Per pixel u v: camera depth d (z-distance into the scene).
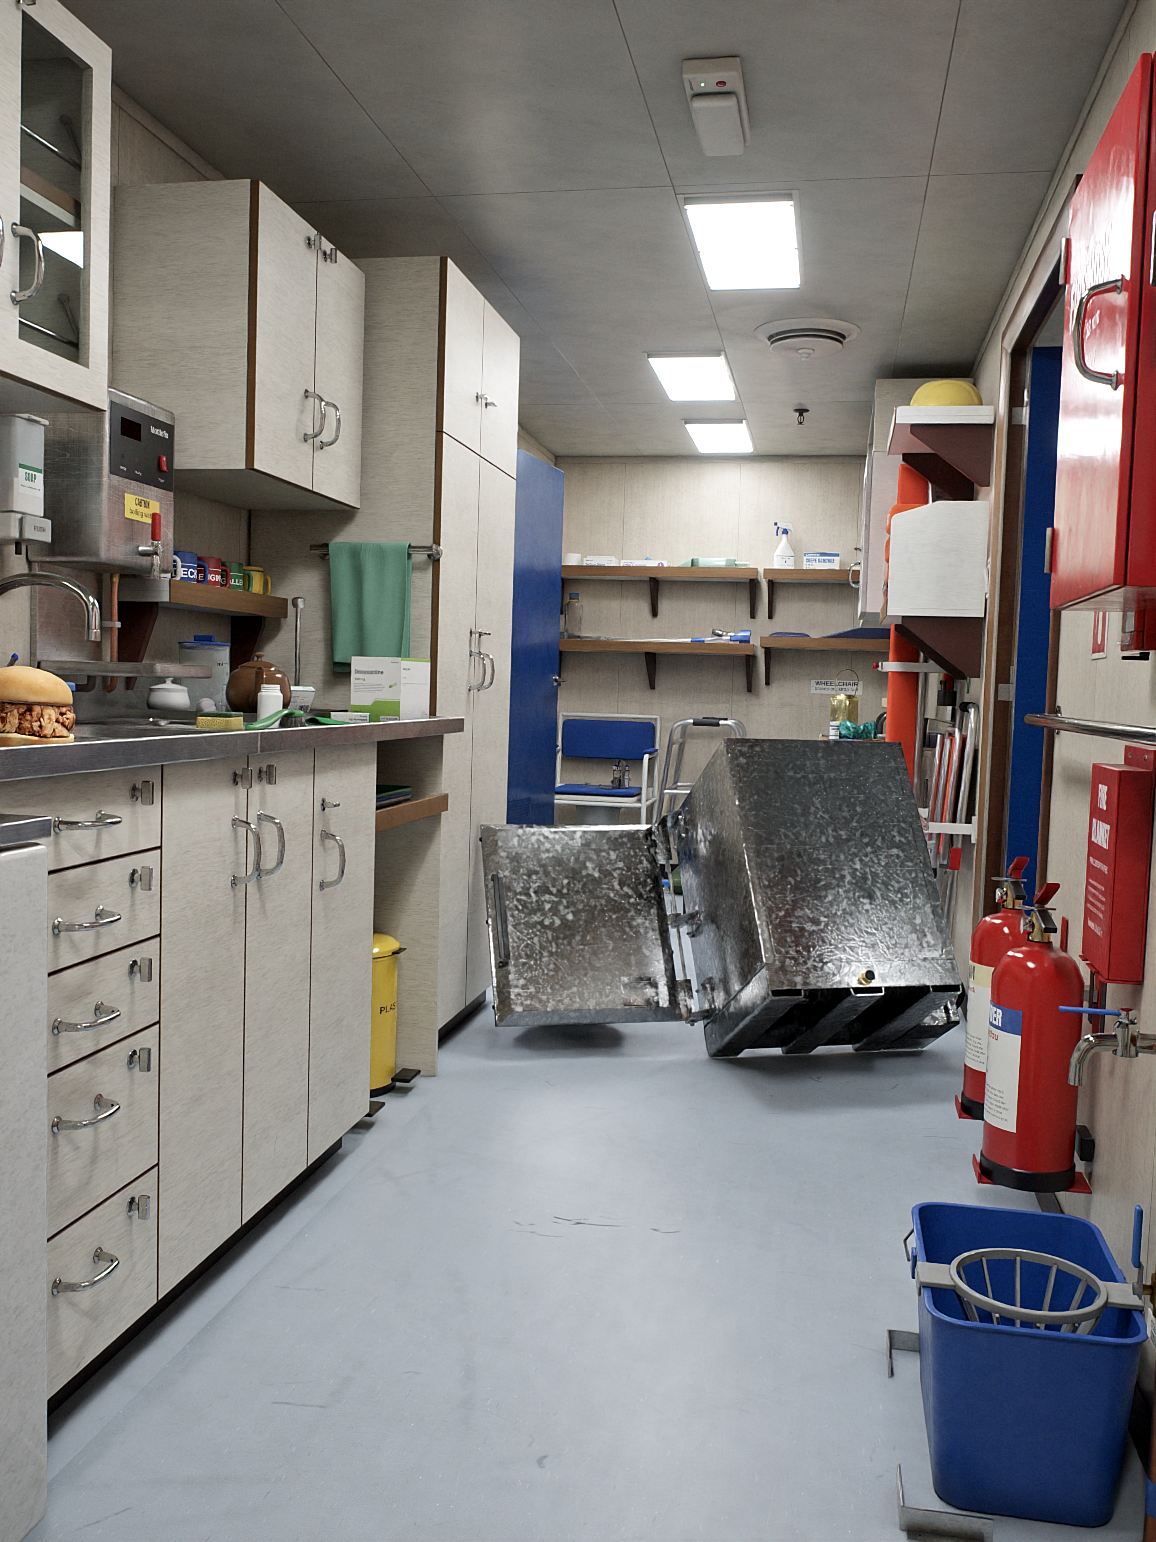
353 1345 1.978
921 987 3.321
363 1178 2.643
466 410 3.476
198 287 2.689
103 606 2.746
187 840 1.950
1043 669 3.775
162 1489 1.610
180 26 2.438
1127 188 1.370
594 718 7.001
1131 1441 1.779
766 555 6.775
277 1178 2.332
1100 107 2.486
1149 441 1.347
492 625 3.835
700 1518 1.588
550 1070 3.425
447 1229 2.409
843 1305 2.156
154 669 2.454
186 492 3.071
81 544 2.446
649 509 6.880
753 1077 3.418
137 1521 1.547
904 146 2.878
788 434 6.166
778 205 3.211
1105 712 2.217
